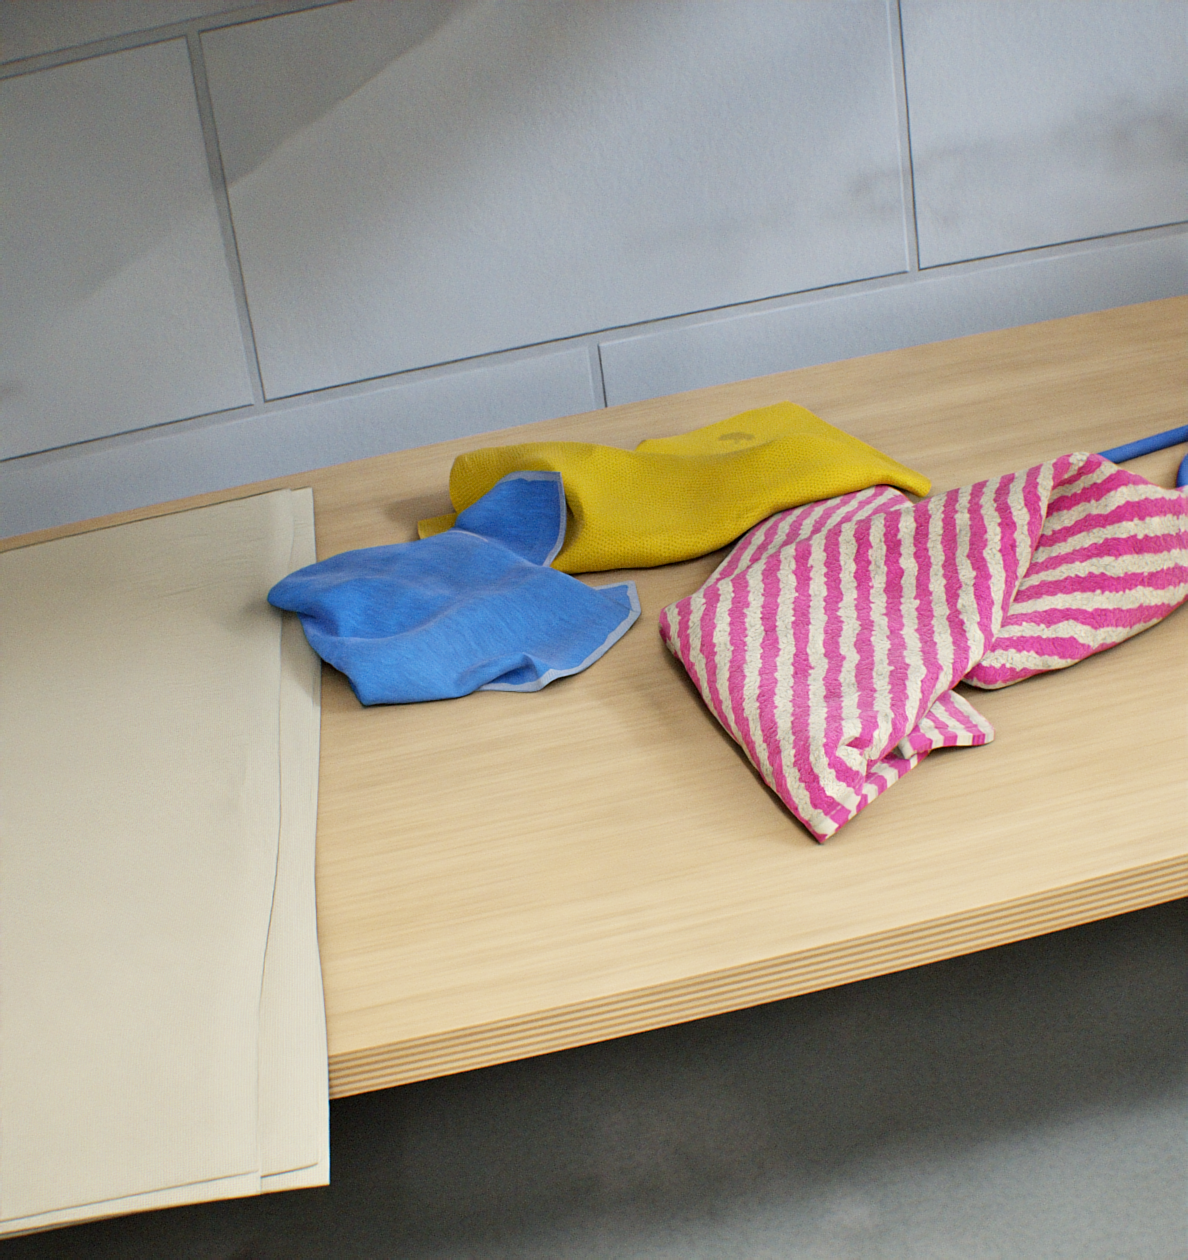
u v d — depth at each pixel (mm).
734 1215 864
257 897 756
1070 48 1196
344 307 1191
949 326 1256
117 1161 634
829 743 747
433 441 1233
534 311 1211
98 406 1190
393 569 975
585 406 1239
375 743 869
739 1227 857
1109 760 764
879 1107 912
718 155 1190
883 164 1208
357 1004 700
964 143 1210
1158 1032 923
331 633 946
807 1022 977
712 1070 956
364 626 938
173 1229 906
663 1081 954
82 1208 622
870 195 1214
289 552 1053
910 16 1174
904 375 1167
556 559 987
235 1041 676
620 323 1222
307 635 943
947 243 1234
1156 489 841
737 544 963
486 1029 682
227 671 936
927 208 1223
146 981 711
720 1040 975
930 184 1217
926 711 786
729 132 1186
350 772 850
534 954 712
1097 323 1199
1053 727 792
